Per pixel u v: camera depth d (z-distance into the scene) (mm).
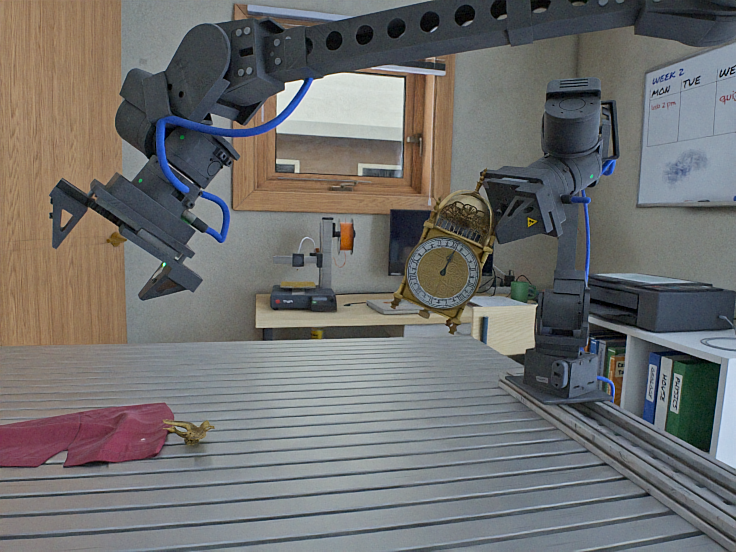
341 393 927
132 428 715
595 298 1793
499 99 2489
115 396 871
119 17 1932
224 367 1065
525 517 543
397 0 2313
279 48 414
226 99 451
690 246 1885
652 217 2075
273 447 699
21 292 1517
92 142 1820
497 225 489
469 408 867
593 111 486
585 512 553
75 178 1740
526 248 2621
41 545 466
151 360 1104
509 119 2514
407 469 654
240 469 633
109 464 631
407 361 1153
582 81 516
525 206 471
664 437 687
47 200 1611
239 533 502
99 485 580
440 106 2404
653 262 2071
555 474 639
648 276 1851
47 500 542
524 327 1651
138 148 476
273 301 1904
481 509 557
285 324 1736
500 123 2505
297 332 2389
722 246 1747
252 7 2110
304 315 1828
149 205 437
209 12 2131
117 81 1947
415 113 2548
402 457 680
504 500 577
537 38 367
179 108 424
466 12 384
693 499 527
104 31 1848
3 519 502
